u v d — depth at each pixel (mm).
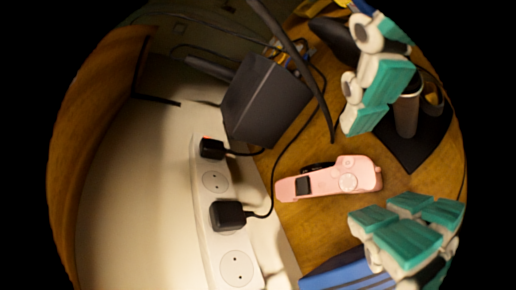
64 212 57
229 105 253
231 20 576
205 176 198
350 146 176
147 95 285
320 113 214
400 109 72
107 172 144
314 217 215
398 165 125
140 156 192
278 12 576
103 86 103
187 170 231
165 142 239
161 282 117
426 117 82
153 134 233
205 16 496
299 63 51
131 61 161
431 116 76
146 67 392
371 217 56
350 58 146
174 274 131
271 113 223
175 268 136
